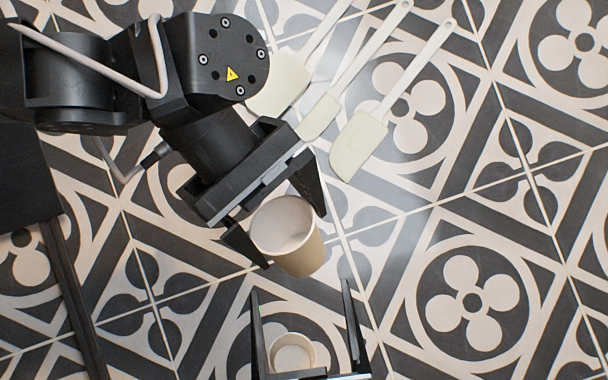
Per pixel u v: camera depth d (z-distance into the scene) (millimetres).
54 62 546
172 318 1033
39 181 1017
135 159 1049
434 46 1065
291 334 1032
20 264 1034
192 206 618
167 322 1032
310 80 1046
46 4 1064
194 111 557
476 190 1057
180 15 539
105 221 1041
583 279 1051
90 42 557
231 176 622
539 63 1074
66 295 1012
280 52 1048
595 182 1062
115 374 1025
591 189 1061
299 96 1062
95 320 1030
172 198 1046
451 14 1077
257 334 691
